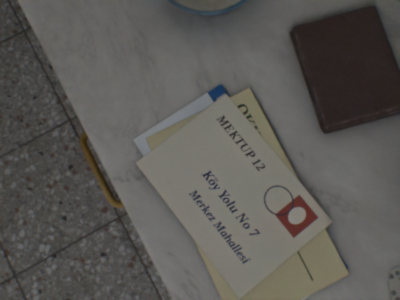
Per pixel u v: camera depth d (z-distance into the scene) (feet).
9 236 4.238
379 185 1.568
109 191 1.885
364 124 1.611
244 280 1.487
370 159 1.586
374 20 1.620
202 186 1.550
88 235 4.228
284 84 1.646
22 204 4.294
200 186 1.550
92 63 1.679
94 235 4.224
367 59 1.592
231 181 1.551
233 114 1.597
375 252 1.525
